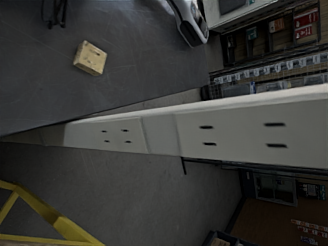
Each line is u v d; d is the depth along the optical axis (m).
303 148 0.089
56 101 0.255
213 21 2.462
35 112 0.235
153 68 0.413
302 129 0.087
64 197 1.154
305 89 0.097
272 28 2.781
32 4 0.237
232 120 0.107
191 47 0.530
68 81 0.268
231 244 2.482
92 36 0.301
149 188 1.738
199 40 0.499
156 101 1.866
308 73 1.959
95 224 1.306
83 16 0.290
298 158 0.092
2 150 0.934
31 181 1.024
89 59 0.275
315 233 2.654
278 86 1.966
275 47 3.048
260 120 0.097
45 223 1.068
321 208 3.082
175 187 2.055
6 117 0.213
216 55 3.085
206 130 0.120
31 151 1.030
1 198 0.924
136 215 1.602
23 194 0.776
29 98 0.231
